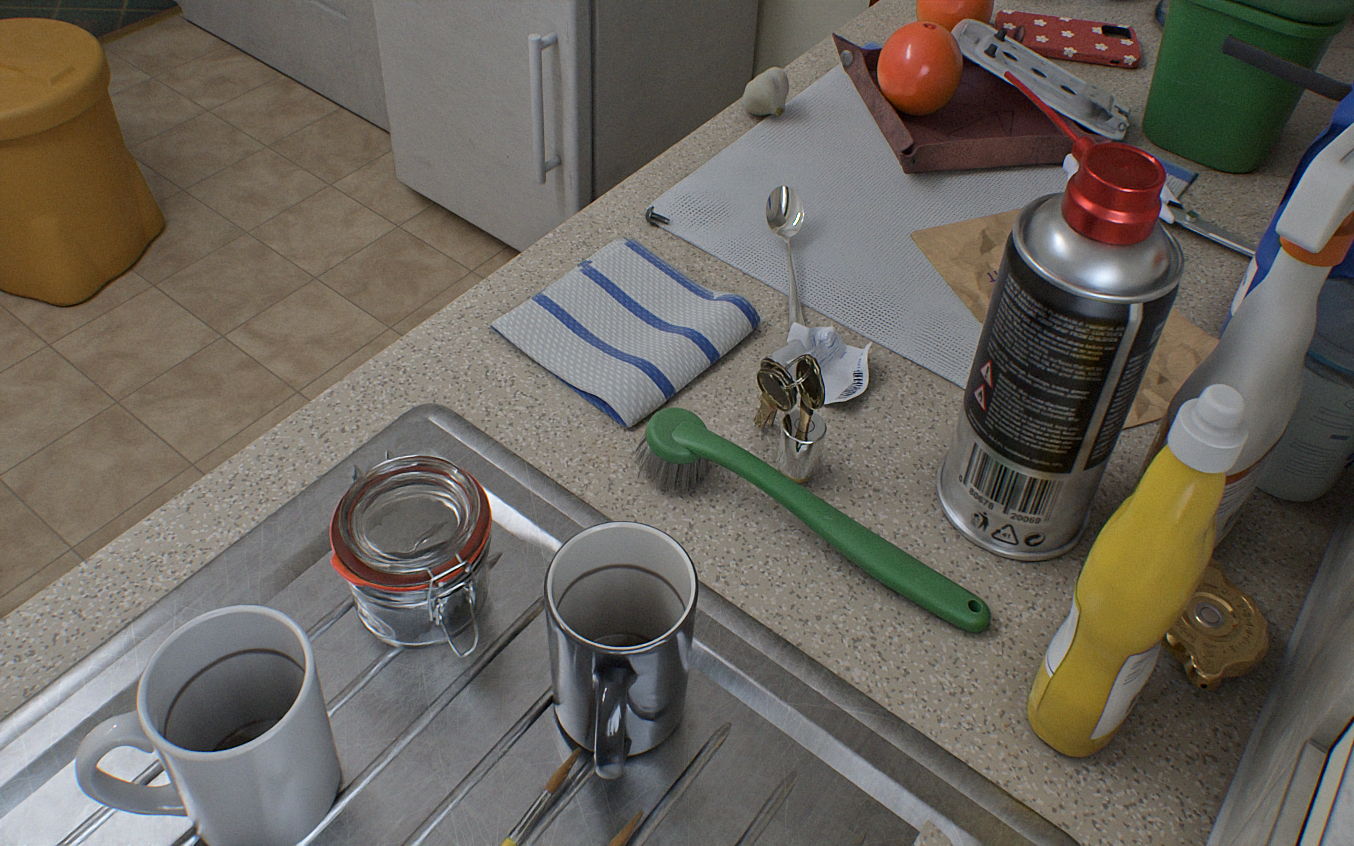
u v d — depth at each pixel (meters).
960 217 0.984
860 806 0.606
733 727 0.635
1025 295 0.619
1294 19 0.935
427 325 0.853
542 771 0.611
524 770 0.611
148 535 0.704
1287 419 0.672
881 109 1.058
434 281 2.353
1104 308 0.598
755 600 0.691
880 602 0.694
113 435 2.012
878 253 0.939
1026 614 0.693
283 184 2.568
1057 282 0.600
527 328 0.845
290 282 2.329
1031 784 0.615
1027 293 0.617
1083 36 1.208
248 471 0.744
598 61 2.038
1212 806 0.611
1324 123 1.126
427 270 2.377
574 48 1.969
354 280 2.343
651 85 2.207
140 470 1.959
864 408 0.812
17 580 1.789
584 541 0.602
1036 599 0.702
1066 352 0.618
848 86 1.127
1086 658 0.584
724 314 0.847
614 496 0.744
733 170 1.017
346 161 2.644
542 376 0.820
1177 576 0.533
